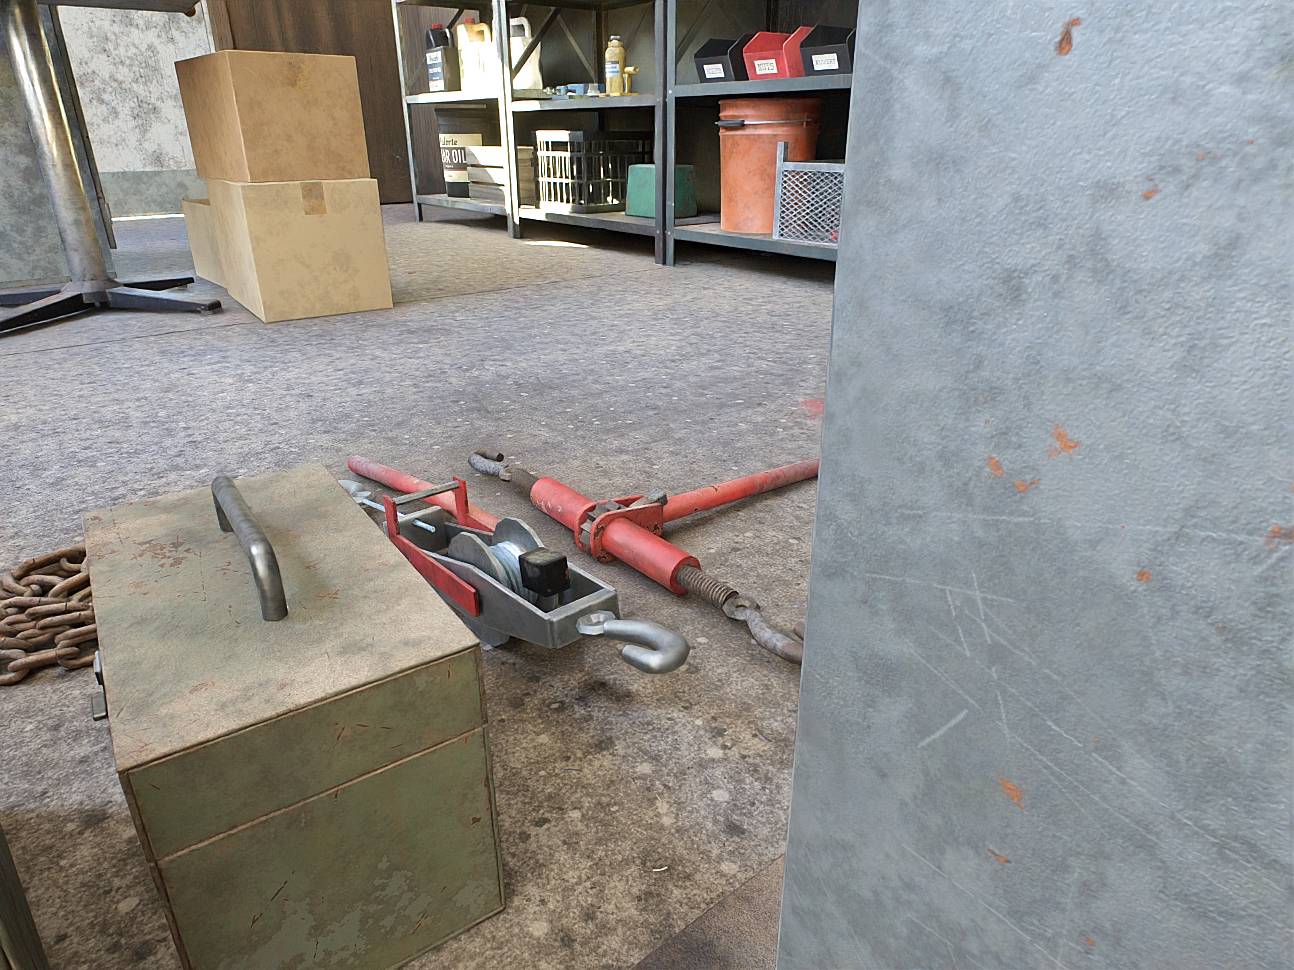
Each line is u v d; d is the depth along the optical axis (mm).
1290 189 147
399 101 4764
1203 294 161
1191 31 152
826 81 1988
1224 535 169
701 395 1347
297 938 384
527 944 440
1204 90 153
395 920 415
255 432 1195
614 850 498
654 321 1870
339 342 1703
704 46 2373
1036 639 209
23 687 648
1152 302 169
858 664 260
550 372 1481
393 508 747
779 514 930
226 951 365
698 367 1506
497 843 439
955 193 196
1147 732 192
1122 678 194
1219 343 161
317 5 4354
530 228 3665
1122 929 211
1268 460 160
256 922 369
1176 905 198
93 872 485
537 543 675
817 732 284
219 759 333
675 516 877
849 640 261
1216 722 180
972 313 200
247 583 439
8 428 1219
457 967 429
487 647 694
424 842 409
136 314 1981
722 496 915
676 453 1107
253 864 358
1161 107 159
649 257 2808
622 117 3294
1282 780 172
